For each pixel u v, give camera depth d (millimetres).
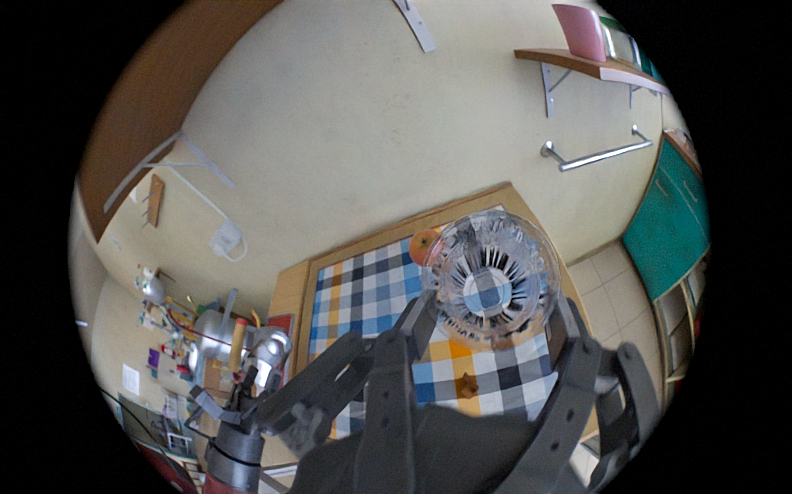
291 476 676
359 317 367
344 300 409
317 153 330
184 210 371
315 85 226
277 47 155
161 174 252
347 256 485
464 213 386
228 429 117
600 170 322
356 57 197
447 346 263
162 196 304
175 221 393
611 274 620
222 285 765
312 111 262
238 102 212
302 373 62
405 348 69
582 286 717
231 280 720
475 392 203
